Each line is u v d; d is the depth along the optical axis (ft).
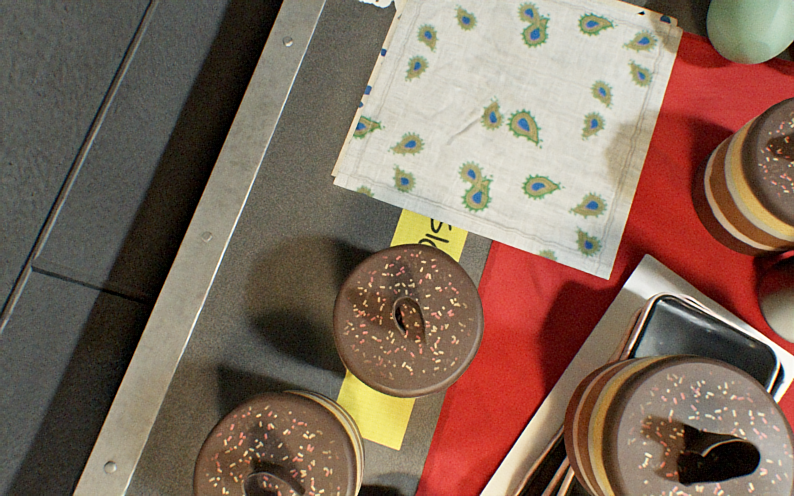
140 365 1.327
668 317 1.188
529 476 1.231
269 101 1.464
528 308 1.357
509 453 1.278
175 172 1.831
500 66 1.483
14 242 1.255
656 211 1.407
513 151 1.432
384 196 1.410
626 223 1.401
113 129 1.462
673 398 0.911
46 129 1.242
